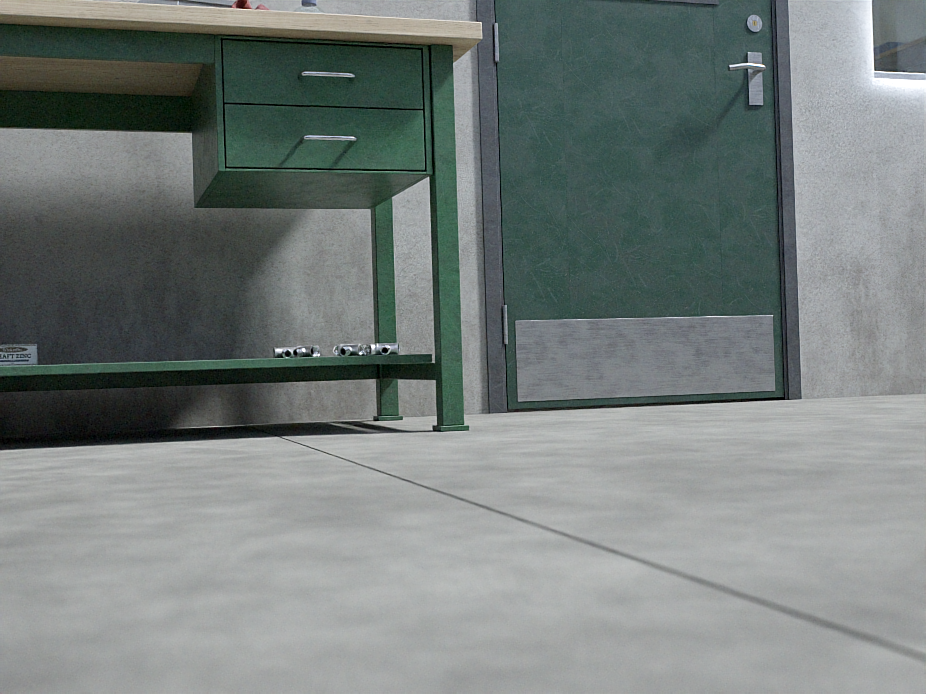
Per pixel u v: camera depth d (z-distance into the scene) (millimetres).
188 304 3150
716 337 3606
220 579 879
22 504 1422
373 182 2698
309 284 3246
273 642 674
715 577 827
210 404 3163
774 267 3670
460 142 3380
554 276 3456
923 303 3828
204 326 3162
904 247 3810
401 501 1333
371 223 3197
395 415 3167
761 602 748
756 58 3659
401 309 3320
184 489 1538
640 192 3541
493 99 3403
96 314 3082
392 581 850
